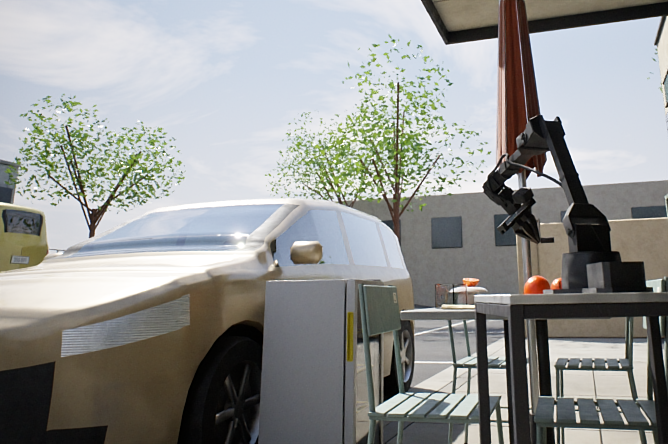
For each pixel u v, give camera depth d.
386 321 2.005
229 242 4.755
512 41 2.760
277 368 2.647
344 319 2.635
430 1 4.549
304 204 3.872
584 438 3.376
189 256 3.181
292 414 2.583
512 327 1.008
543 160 2.634
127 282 2.541
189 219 4.716
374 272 4.552
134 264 3.004
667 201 7.328
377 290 1.970
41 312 2.301
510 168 1.640
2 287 2.682
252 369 2.842
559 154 1.398
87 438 2.180
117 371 2.260
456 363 3.001
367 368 1.804
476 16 4.876
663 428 1.388
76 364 2.224
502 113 2.694
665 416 1.395
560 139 1.433
